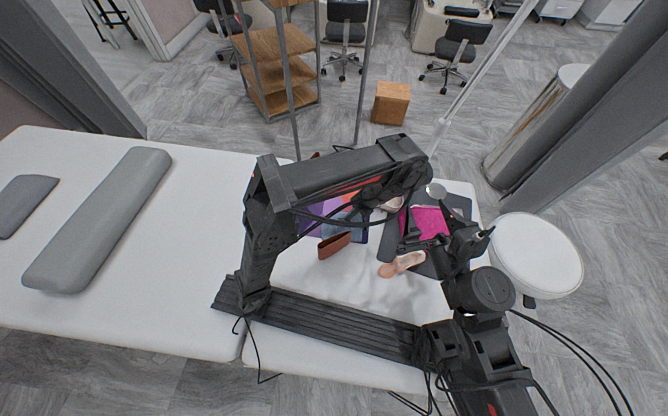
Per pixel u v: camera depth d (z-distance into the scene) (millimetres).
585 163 953
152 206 801
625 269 1405
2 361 1051
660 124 771
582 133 955
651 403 1068
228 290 640
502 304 327
